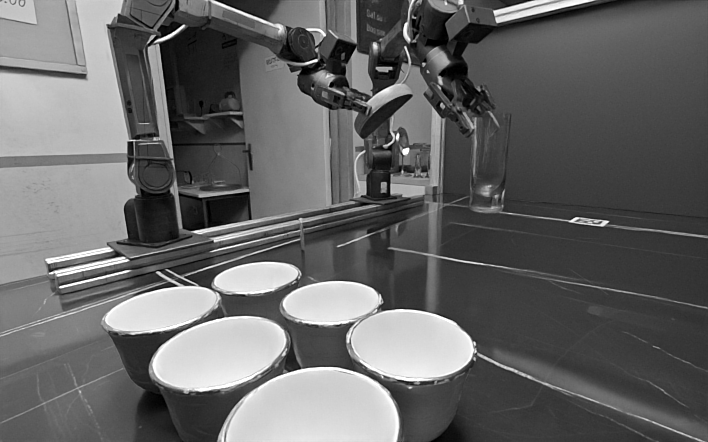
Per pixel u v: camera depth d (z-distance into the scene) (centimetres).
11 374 33.8
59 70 100.0
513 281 54.2
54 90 101.1
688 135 94.2
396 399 22.2
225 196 259.8
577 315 43.5
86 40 104.7
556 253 67.2
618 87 102.3
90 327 42.4
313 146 200.0
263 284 42.1
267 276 42.1
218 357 28.4
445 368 27.7
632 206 104.9
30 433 26.9
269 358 28.0
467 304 46.9
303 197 214.7
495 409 28.6
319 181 201.5
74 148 106.2
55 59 99.5
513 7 113.4
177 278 57.4
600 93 105.4
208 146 319.0
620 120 103.3
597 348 36.6
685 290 50.2
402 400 22.1
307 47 75.0
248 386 21.6
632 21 97.8
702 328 40.2
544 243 73.7
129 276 57.9
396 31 78.5
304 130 203.2
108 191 113.9
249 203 275.3
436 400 22.2
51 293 52.3
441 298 48.8
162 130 122.3
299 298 34.3
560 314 43.8
